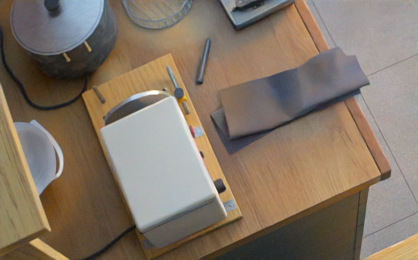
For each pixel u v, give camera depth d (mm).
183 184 1171
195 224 1247
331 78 1359
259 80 1361
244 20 1391
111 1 1408
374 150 1336
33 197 933
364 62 2349
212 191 1169
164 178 1173
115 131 1192
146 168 1177
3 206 931
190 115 1339
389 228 2226
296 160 1332
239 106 1346
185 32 1391
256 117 1339
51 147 1283
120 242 1298
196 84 1366
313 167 1328
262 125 1334
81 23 1277
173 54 1380
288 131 1344
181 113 1210
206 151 1323
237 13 1395
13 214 928
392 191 2252
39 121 1351
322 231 1550
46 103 1359
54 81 1369
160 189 1169
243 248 1401
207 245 1296
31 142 1311
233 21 1374
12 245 924
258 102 1350
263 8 1397
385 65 2347
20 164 944
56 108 1354
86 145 1339
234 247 1326
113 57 1380
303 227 1456
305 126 1346
